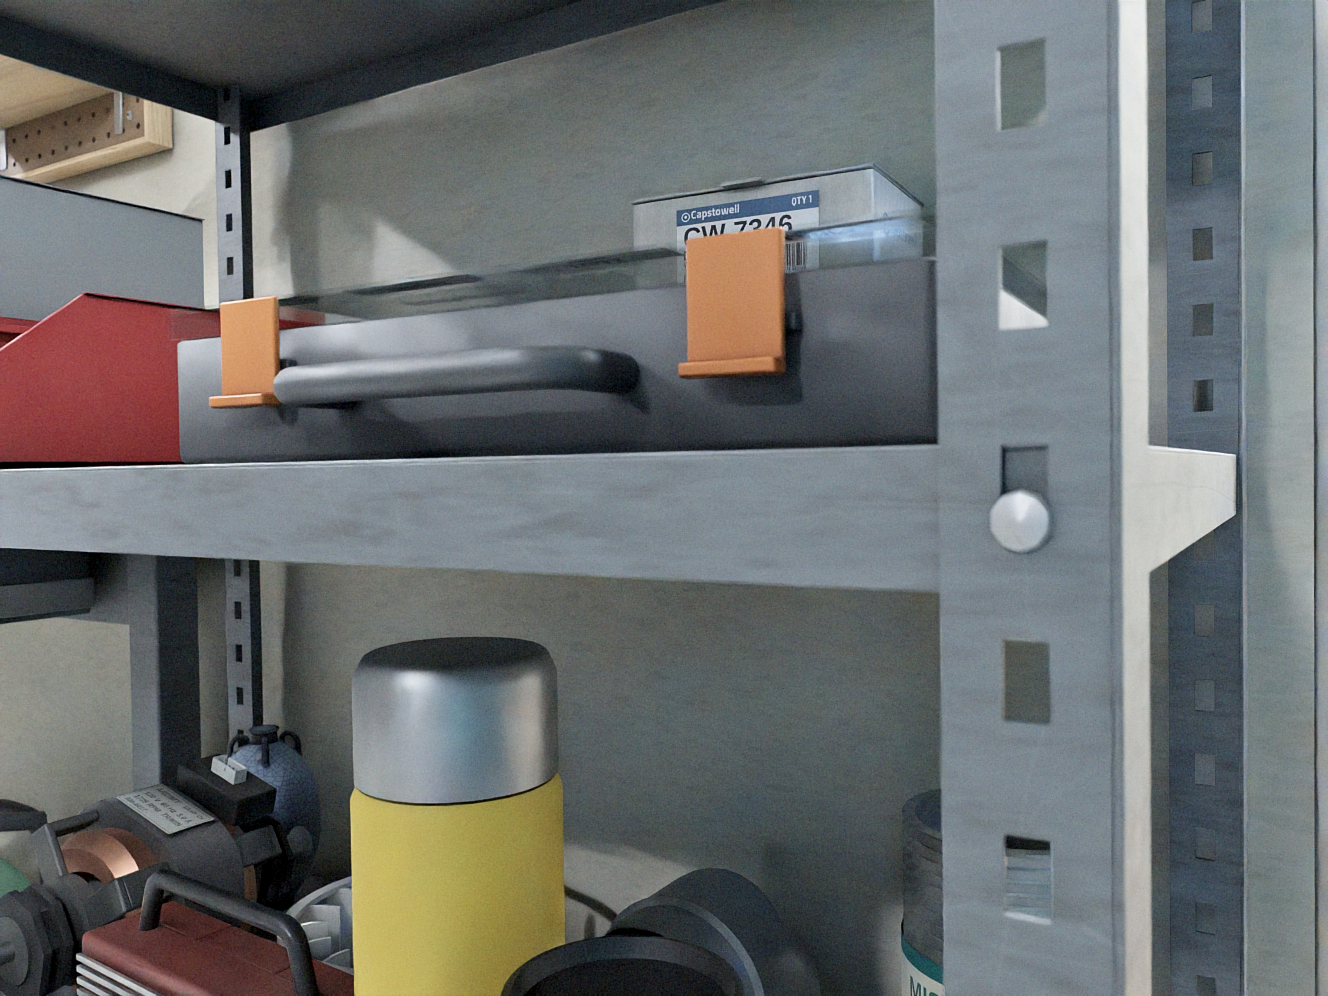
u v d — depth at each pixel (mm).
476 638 477
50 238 576
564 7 776
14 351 450
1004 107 632
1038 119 622
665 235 607
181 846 686
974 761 209
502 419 328
